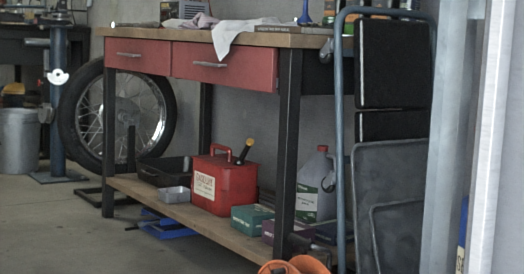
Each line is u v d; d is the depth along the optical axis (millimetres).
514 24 941
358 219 1910
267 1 3015
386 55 1968
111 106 3131
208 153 3466
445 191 1118
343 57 2120
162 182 2939
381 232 1939
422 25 2052
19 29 4510
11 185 3766
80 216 3206
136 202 3492
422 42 2054
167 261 2630
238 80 2148
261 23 2143
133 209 3374
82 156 3420
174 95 3680
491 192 964
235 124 3277
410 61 2026
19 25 4506
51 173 3972
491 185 962
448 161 1110
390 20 1979
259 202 2812
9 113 4247
